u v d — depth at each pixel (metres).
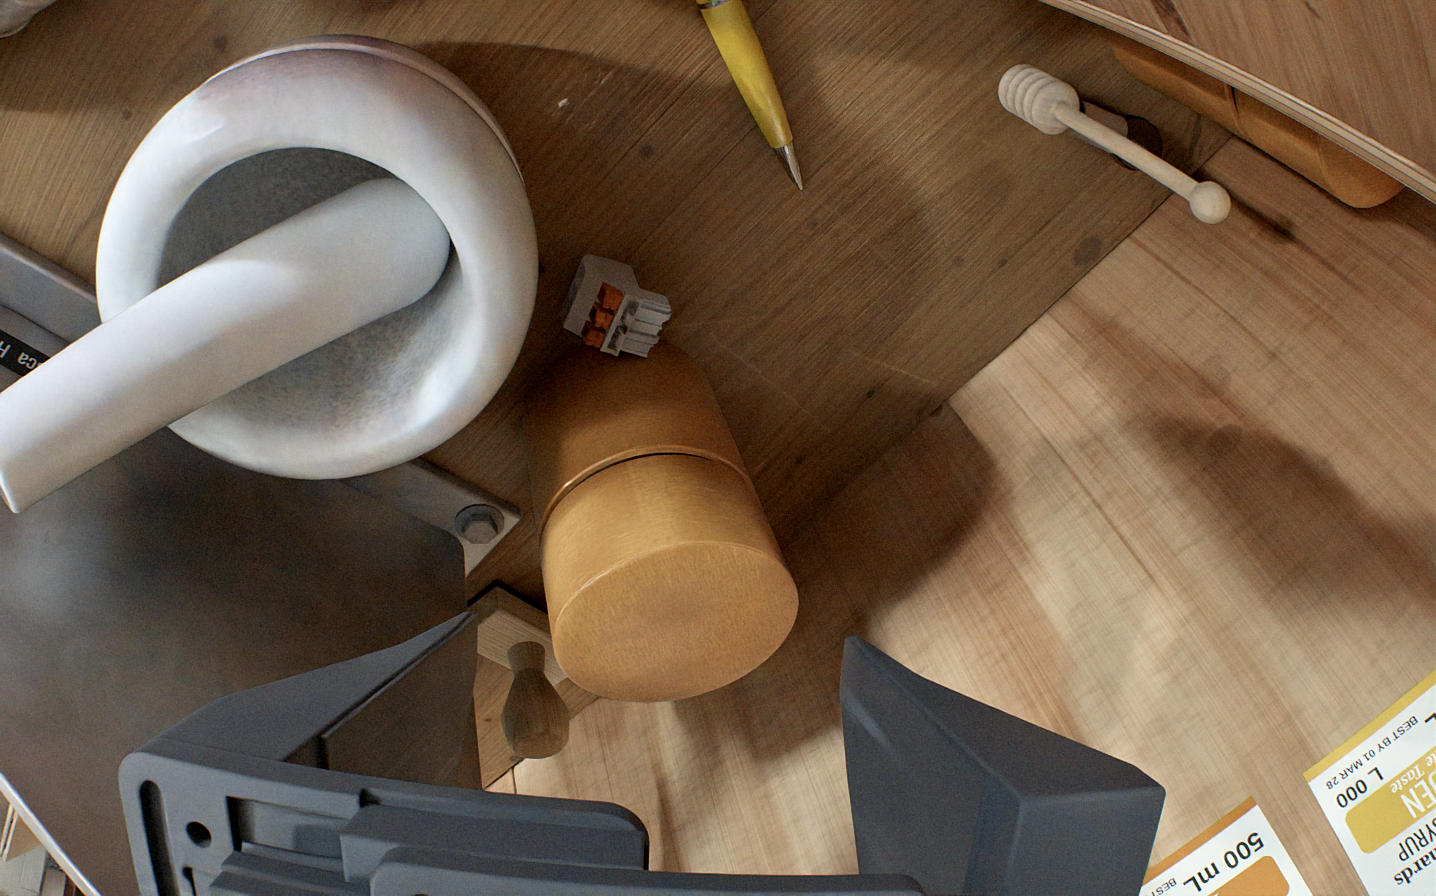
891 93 0.272
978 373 0.371
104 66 0.192
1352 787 0.191
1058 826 0.087
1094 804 0.087
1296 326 0.264
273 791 0.076
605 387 0.287
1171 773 0.238
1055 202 0.317
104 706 0.175
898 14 0.252
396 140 0.165
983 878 0.092
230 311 0.169
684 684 0.271
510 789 0.484
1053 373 0.341
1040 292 0.346
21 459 0.132
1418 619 0.195
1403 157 0.117
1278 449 0.255
